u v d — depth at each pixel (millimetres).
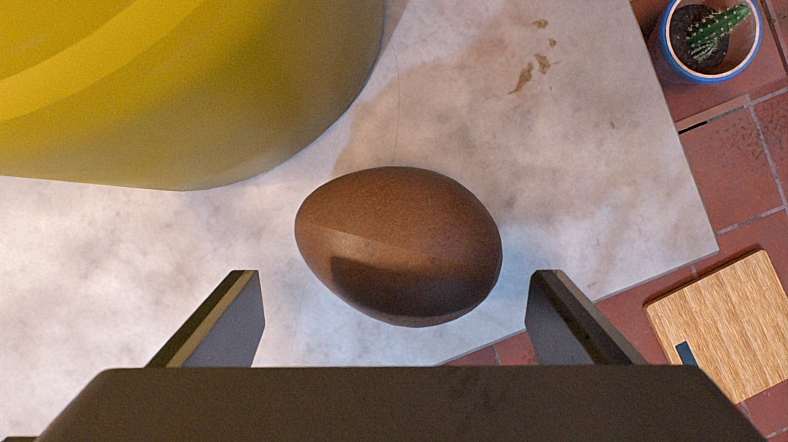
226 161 147
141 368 66
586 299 111
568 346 102
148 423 57
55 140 86
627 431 56
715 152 1017
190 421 57
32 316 198
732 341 1016
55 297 198
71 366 199
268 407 59
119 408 59
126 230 196
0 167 93
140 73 80
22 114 78
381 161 196
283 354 200
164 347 89
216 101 102
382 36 193
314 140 186
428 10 192
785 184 1022
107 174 119
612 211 198
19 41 68
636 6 556
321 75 136
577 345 97
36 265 197
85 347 199
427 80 194
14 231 196
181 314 199
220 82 96
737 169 1019
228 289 115
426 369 66
